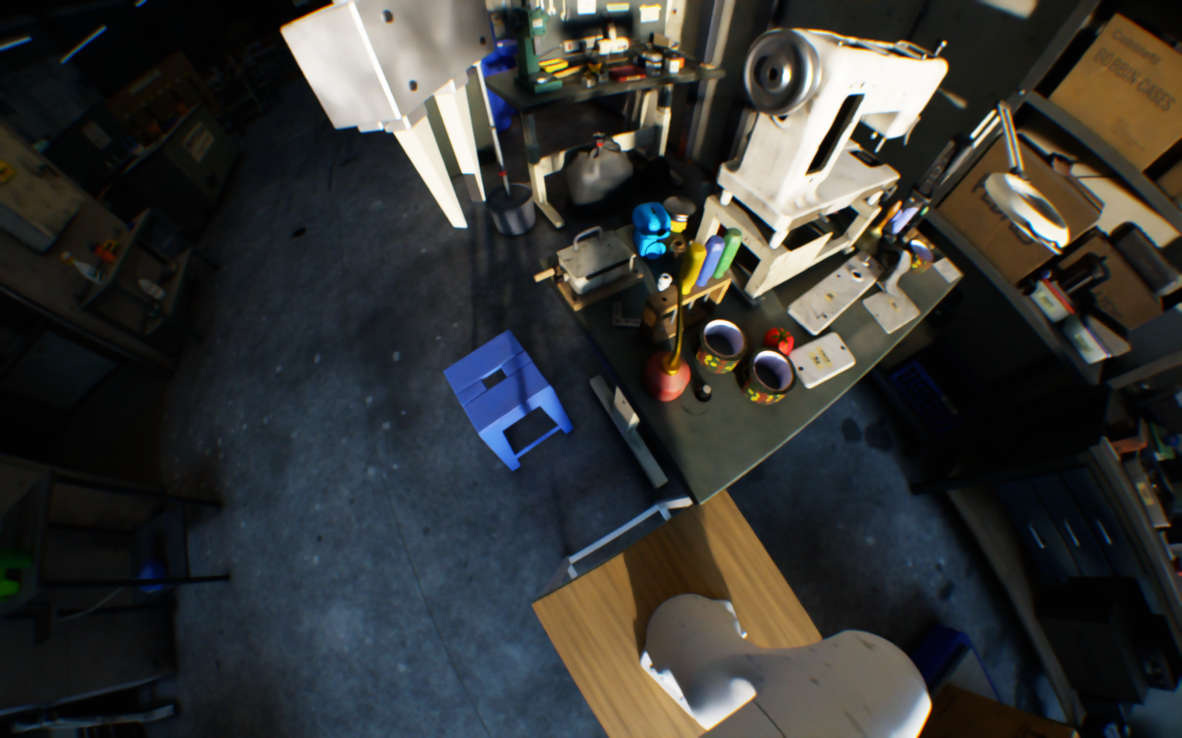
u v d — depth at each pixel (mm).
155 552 921
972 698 540
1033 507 633
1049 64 290
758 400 545
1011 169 351
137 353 1355
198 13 6043
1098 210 368
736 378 581
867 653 171
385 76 123
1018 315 821
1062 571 539
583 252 628
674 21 1545
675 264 705
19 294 657
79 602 602
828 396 555
